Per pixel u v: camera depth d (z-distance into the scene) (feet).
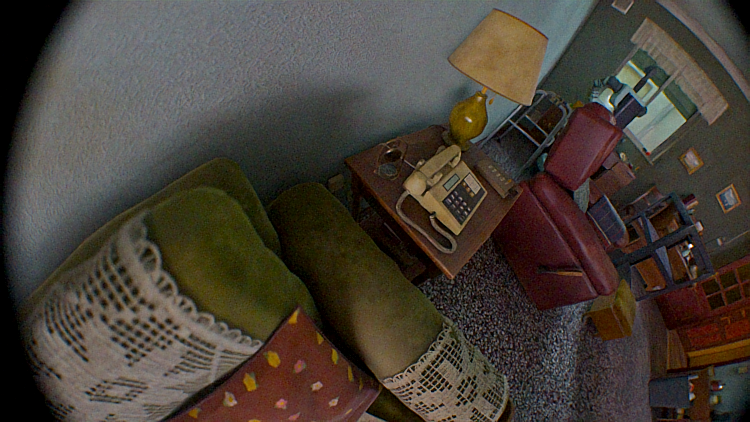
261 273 0.661
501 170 2.344
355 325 1.196
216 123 0.898
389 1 0.995
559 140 2.590
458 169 1.904
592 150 2.187
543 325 3.670
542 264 3.319
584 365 3.317
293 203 1.480
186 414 0.442
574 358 3.377
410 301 1.356
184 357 0.403
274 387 0.674
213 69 0.666
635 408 2.708
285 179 1.752
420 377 1.109
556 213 2.818
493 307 3.638
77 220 0.369
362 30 1.097
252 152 1.268
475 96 1.897
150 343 0.288
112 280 0.224
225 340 0.518
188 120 0.741
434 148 2.317
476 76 1.428
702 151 2.748
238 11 0.533
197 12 0.401
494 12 1.130
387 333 1.206
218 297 0.428
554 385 2.969
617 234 3.175
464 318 3.399
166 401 0.377
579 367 3.271
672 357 4.135
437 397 1.072
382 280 1.382
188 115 0.723
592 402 2.803
